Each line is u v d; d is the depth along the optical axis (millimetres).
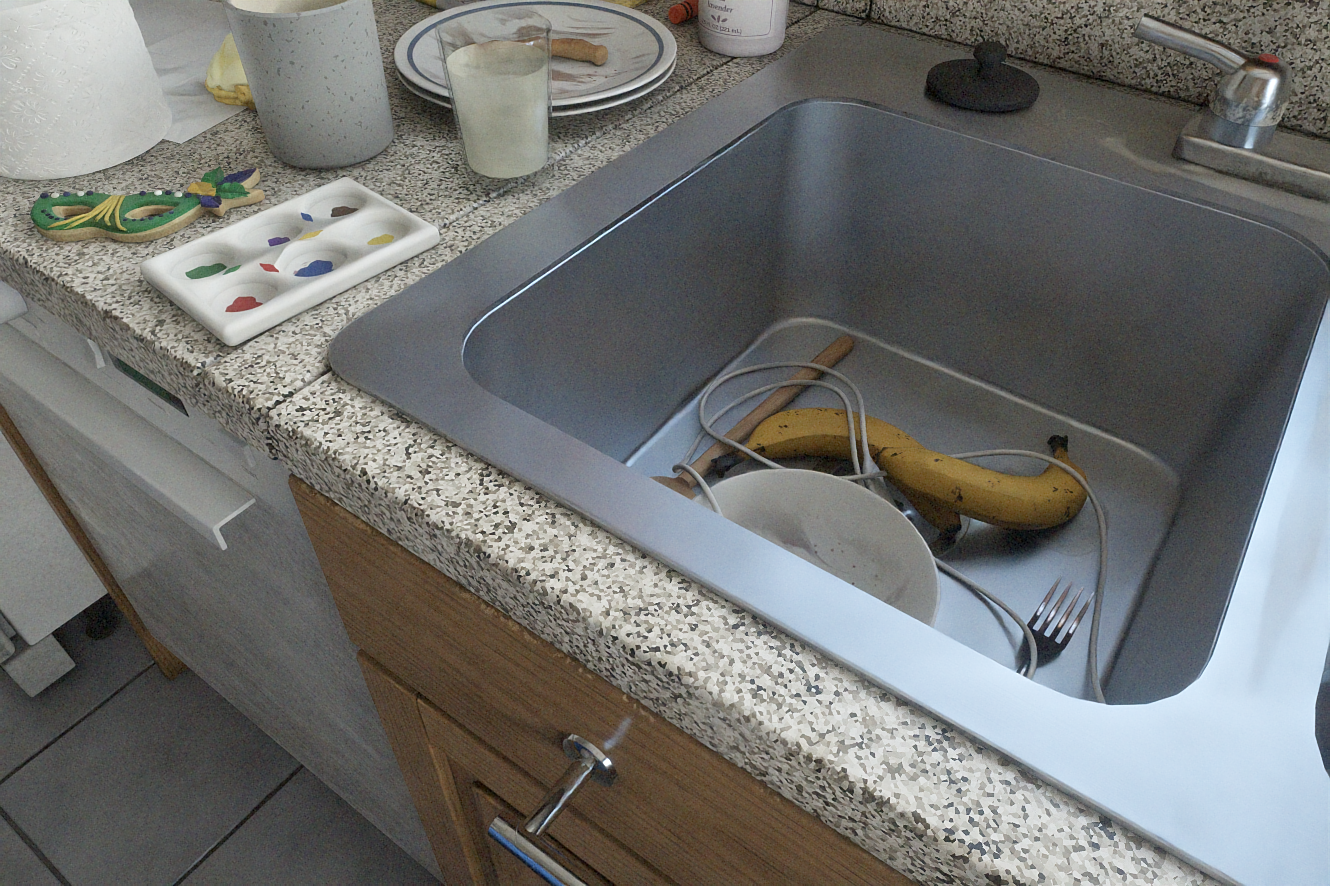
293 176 578
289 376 440
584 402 588
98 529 1044
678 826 435
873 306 756
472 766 585
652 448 676
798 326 785
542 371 537
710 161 602
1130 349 648
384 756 844
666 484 641
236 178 559
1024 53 727
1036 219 638
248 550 716
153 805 1214
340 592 538
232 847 1177
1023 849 285
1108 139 627
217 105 648
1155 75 681
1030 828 289
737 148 623
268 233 524
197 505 623
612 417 625
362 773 947
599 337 573
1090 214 615
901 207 693
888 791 297
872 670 325
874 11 778
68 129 555
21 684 1284
